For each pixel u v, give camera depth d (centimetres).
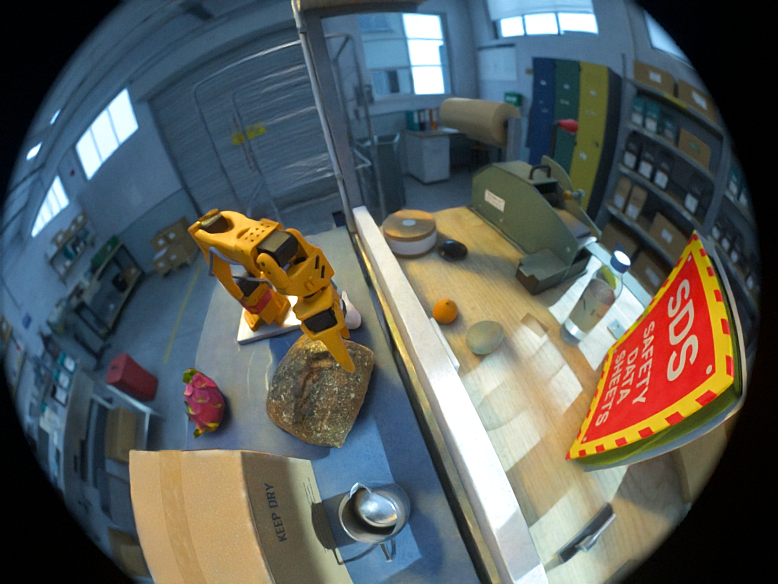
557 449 23.2
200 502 10.1
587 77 80.4
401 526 14.0
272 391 27.4
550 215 41.2
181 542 5.9
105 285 219.2
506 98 214.1
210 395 27.9
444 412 23.5
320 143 276.7
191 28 89.2
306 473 22.7
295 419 24.3
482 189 63.4
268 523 11.1
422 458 24.6
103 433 87.6
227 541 7.8
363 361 31.0
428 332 31.5
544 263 42.0
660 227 80.9
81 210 152.7
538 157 188.9
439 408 24.6
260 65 175.0
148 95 120.2
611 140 105.2
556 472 20.6
